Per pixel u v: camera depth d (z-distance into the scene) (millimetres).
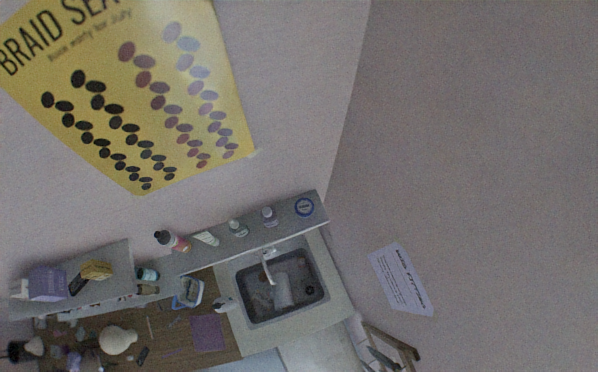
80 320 1018
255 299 1333
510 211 188
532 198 156
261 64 323
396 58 289
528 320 164
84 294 520
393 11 245
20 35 100
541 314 145
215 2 210
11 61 111
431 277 386
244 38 272
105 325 1034
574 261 108
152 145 366
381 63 327
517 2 96
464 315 299
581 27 57
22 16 88
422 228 380
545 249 144
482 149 208
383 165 450
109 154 329
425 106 276
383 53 310
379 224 562
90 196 389
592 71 63
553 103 108
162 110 314
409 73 278
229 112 384
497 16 122
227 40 264
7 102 139
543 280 146
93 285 539
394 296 591
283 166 639
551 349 121
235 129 430
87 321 1025
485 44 151
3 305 637
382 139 419
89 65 191
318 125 530
